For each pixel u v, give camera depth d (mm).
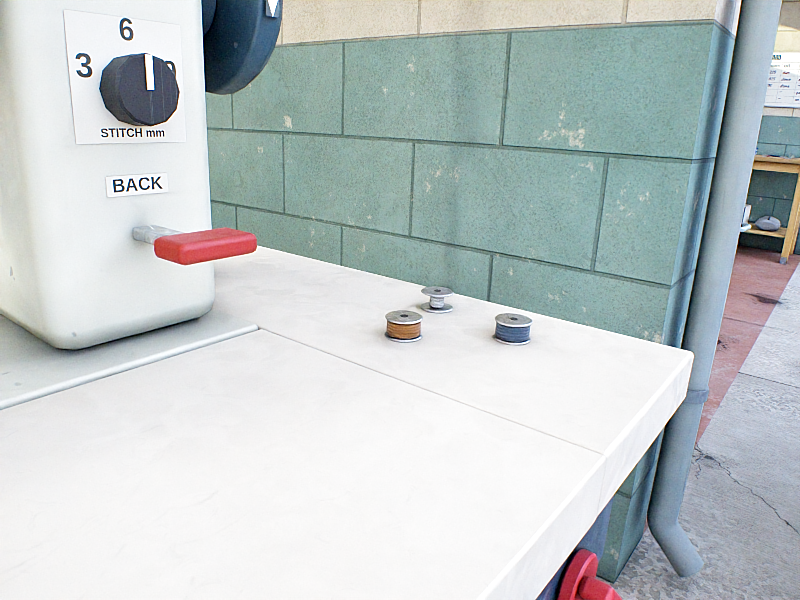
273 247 1737
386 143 1395
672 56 977
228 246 317
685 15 951
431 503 238
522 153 1187
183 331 405
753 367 2474
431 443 283
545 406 324
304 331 422
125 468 252
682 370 387
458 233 1324
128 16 329
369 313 466
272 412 306
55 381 322
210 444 274
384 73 1355
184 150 376
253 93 1650
